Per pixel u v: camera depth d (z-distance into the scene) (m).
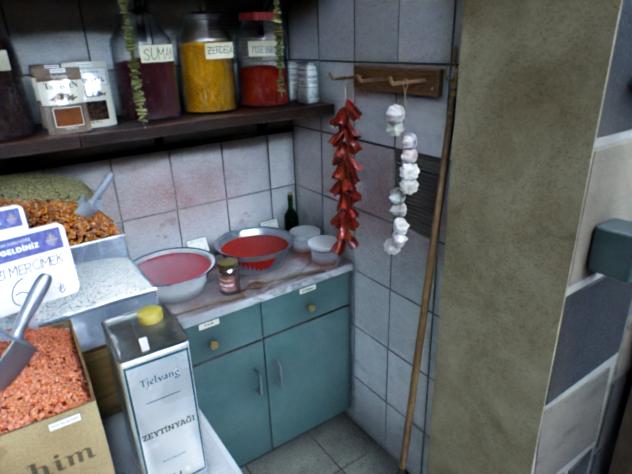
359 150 1.547
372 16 1.449
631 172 1.104
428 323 1.575
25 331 0.826
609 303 1.264
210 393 1.656
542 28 0.989
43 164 1.488
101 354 1.037
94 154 1.574
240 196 1.935
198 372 1.601
